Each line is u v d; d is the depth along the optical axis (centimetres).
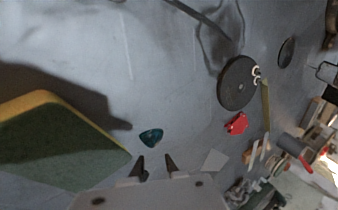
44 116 13.0
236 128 39.6
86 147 16.4
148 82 20.3
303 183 348.5
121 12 15.2
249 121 45.1
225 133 39.4
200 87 26.6
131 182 12.4
